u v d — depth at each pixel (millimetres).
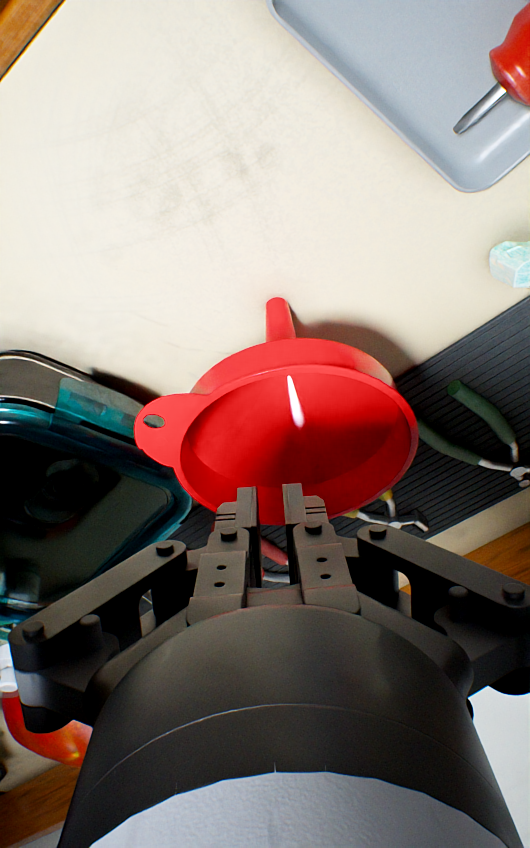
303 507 248
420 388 517
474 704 649
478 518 653
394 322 475
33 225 397
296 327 469
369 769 101
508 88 336
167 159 378
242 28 336
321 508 256
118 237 408
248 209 404
